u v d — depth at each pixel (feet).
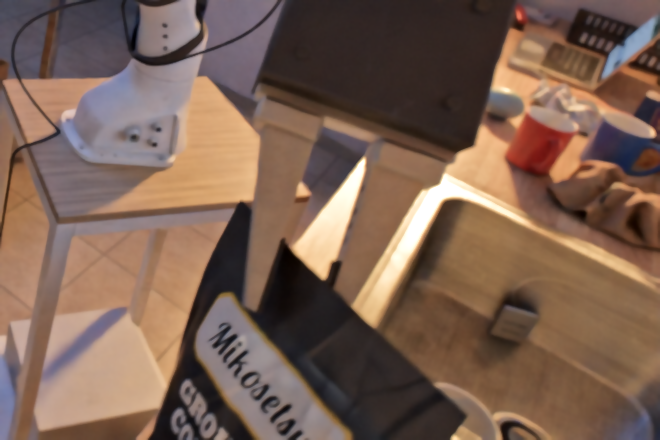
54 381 4.755
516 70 6.631
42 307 3.551
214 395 0.954
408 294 3.743
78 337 5.108
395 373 0.799
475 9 0.946
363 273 0.917
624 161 4.002
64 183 3.494
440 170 0.930
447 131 0.907
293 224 3.827
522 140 3.961
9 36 10.977
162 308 6.560
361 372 0.833
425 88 0.927
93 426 4.586
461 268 3.729
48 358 4.908
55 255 3.388
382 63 0.944
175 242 7.394
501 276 3.614
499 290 3.634
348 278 0.918
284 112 0.981
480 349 3.477
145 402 4.726
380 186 0.943
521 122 3.994
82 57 10.752
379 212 0.934
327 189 8.704
